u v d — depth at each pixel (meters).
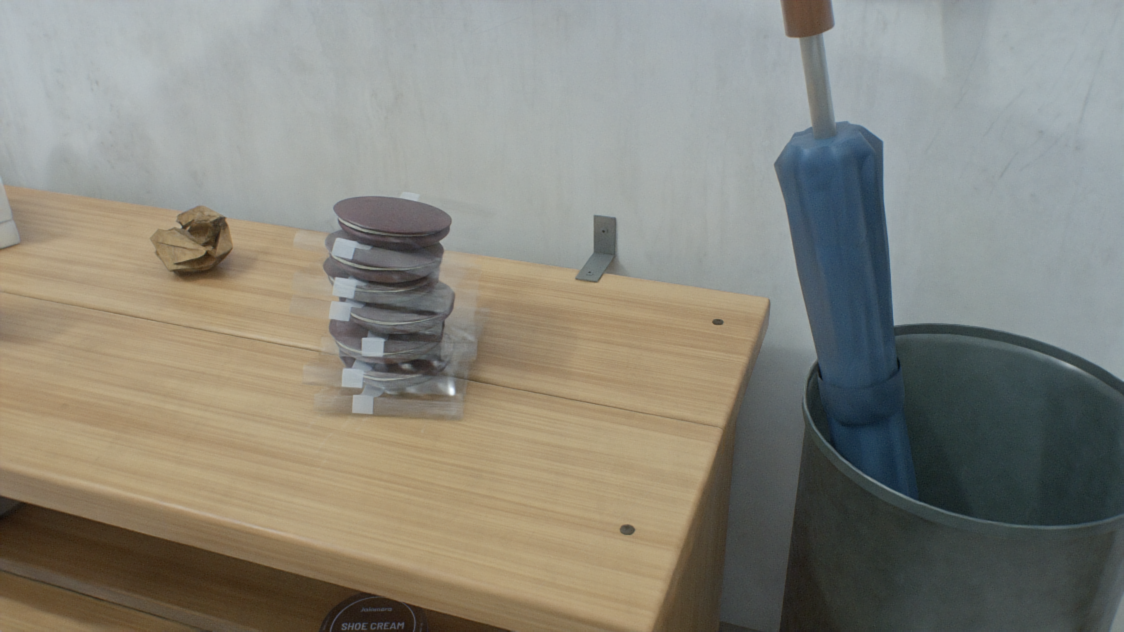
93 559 0.826
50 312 0.748
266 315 0.740
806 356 0.798
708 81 0.719
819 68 0.507
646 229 0.792
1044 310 0.716
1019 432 0.700
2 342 0.712
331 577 0.538
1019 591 0.543
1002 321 0.730
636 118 0.751
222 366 0.680
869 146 0.515
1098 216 0.674
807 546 0.633
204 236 0.779
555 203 0.809
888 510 0.553
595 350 0.690
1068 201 0.676
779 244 0.760
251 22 0.824
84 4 0.872
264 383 0.661
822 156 0.514
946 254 0.721
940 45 0.656
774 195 0.743
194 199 0.935
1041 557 0.530
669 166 0.760
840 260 0.537
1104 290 0.696
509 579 0.505
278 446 0.603
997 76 0.654
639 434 0.607
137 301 0.761
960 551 0.539
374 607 0.740
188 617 0.779
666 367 0.670
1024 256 0.703
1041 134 0.661
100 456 0.597
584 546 0.524
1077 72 0.637
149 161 0.932
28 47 0.916
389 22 0.782
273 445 0.604
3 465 0.594
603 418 0.621
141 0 0.850
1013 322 0.728
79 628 0.762
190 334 0.717
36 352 0.700
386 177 0.851
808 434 0.618
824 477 0.595
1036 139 0.664
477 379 0.665
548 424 0.617
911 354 0.699
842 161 0.509
